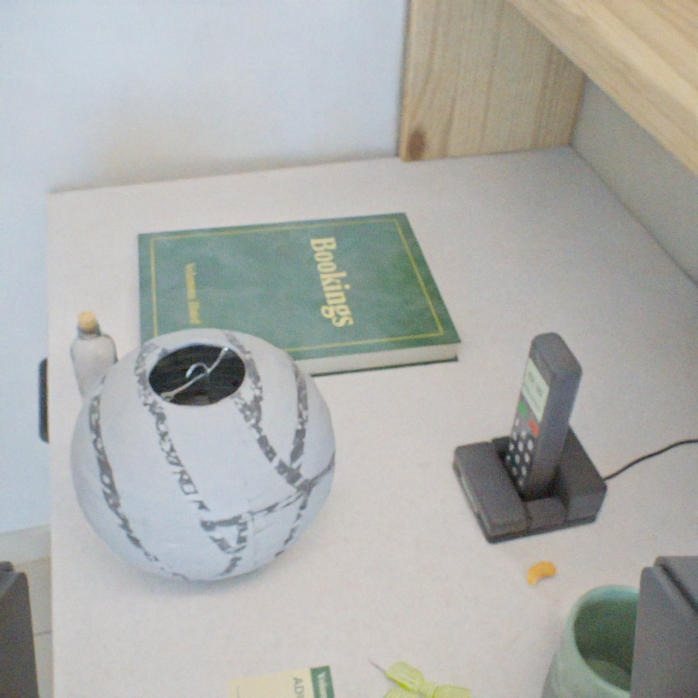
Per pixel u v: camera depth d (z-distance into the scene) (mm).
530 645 651
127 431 593
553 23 704
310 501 629
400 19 1097
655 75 588
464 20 1065
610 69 634
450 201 1110
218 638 646
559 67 1143
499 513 705
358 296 912
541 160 1197
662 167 1032
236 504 587
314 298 907
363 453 787
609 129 1131
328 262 955
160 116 1096
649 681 112
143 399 602
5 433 1363
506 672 634
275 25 1060
